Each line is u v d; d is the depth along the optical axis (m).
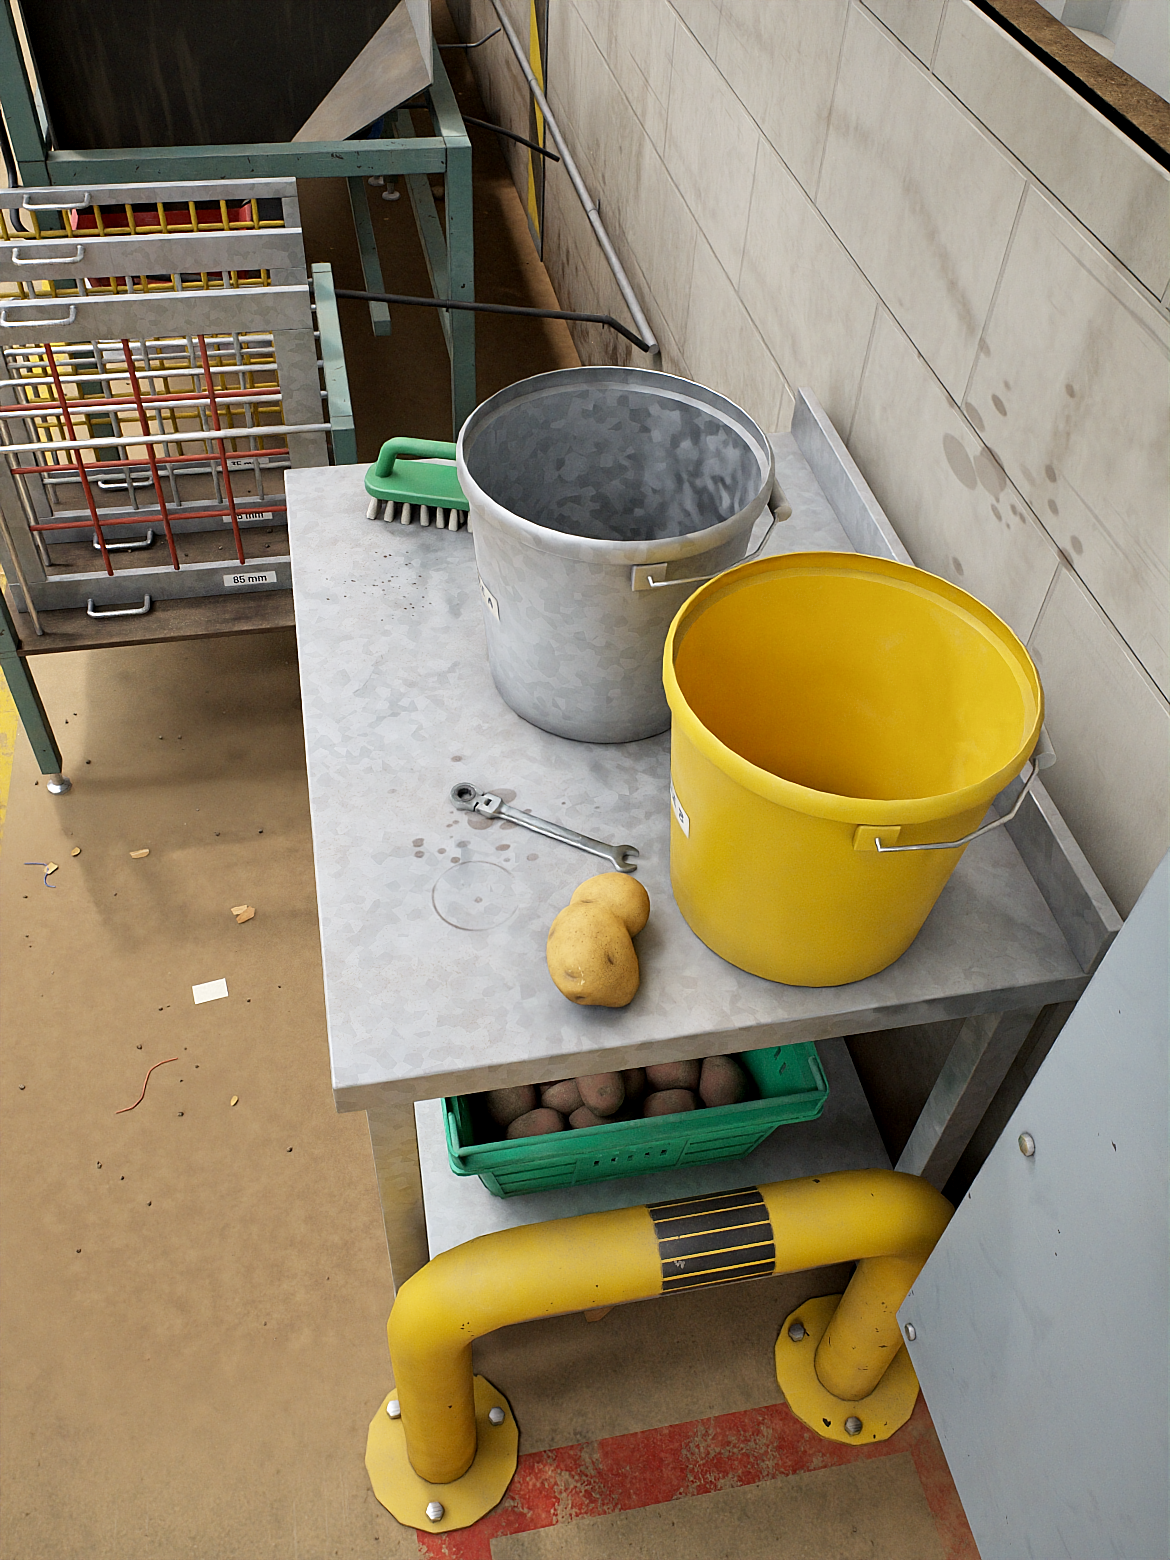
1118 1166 0.754
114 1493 1.403
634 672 1.138
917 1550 1.398
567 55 2.783
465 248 2.138
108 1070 1.742
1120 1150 0.750
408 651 1.291
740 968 1.048
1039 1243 0.861
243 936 1.897
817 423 1.496
